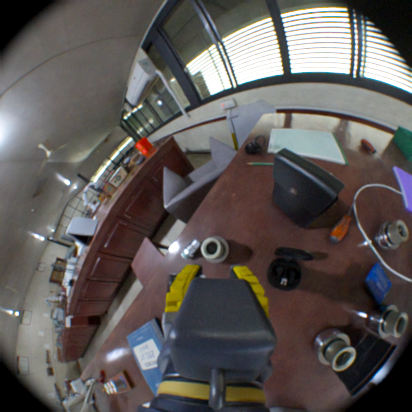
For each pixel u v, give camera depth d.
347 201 0.109
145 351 0.122
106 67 0.500
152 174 1.230
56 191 2.476
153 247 0.693
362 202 0.082
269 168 0.265
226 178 0.329
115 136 5.528
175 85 1.285
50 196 2.081
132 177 1.064
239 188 0.285
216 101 1.034
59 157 1.526
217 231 0.252
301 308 0.088
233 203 0.270
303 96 0.427
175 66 0.717
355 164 0.108
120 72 0.762
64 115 0.681
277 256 0.159
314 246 0.127
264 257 0.171
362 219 0.075
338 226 0.099
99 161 6.039
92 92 0.772
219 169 0.622
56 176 1.940
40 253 2.242
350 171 0.117
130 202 1.142
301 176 0.093
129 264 1.376
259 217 0.217
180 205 0.707
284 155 0.108
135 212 1.232
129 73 0.906
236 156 0.363
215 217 0.276
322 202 0.075
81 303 0.766
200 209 0.315
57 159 1.493
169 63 0.687
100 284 1.031
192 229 0.291
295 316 0.085
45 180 1.359
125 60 0.572
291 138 0.266
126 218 1.180
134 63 0.704
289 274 0.119
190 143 2.245
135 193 1.153
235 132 0.807
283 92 0.521
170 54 0.561
